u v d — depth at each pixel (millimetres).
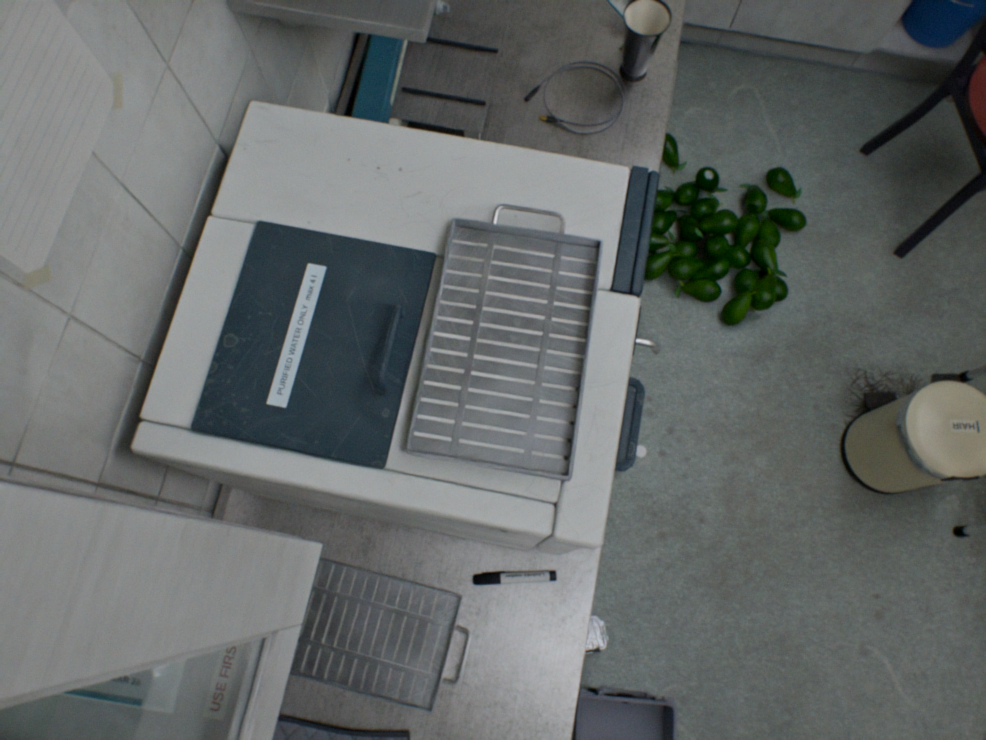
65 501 254
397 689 1116
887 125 2442
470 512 760
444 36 1365
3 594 231
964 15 2171
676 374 2195
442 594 1155
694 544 2055
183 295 826
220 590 418
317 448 769
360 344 801
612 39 1455
